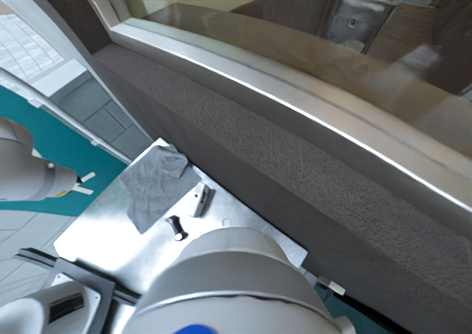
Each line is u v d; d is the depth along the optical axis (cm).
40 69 253.7
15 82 28.7
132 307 26.7
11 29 370.2
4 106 29.6
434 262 11.0
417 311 18.1
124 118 83.9
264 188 19.1
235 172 22.1
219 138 17.5
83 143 49.9
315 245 25.2
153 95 21.3
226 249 5.5
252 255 5.3
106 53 28.8
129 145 96.4
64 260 28.2
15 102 30.5
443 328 16.7
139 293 28.0
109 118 76.6
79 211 60.9
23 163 17.7
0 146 15.9
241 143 17.2
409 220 12.8
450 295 9.9
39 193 20.0
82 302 23.3
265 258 5.3
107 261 30.7
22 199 18.7
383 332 41.2
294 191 14.6
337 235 15.4
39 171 19.6
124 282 28.9
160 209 36.2
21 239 64.5
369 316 85.9
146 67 24.8
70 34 28.7
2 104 29.3
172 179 39.4
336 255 21.7
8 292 73.7
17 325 18.3
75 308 21.9
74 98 58.0
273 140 17.2
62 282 25.8
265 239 9.3
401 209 13.3
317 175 15.2
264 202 24.6
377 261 13.7
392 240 12.1
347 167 15.5
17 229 61.2
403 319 29.6
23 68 260.1
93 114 68.6
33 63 268.3
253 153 16.6
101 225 34.5
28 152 18.8
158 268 30.5
